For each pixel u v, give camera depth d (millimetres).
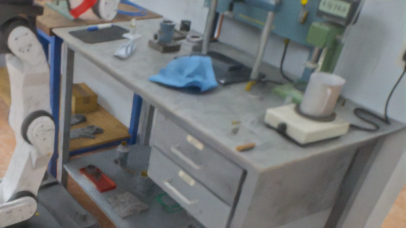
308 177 1416
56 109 2294
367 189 1551
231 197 1320
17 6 1460
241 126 1325
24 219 1922
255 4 1511
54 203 2089
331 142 1273
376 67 1438
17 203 1856
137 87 1533
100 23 2120
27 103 1682
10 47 1510
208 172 1383
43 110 1728
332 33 1359
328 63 1459
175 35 1994
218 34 1918
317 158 1305
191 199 1483
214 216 1403
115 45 1859
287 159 1185
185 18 2136
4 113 3222
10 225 1983
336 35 1373
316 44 1389
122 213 2021
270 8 1465
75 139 2563
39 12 1510
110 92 2866
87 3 1332
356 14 1326
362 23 1445
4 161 2714
